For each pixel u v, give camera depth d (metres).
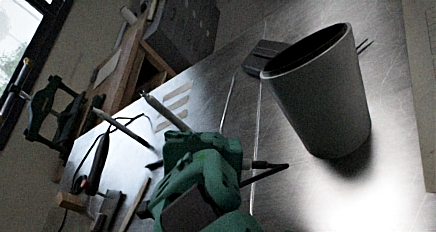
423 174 0.243
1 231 1.481
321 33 0.237
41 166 1.690
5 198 1.514
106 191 0.667
